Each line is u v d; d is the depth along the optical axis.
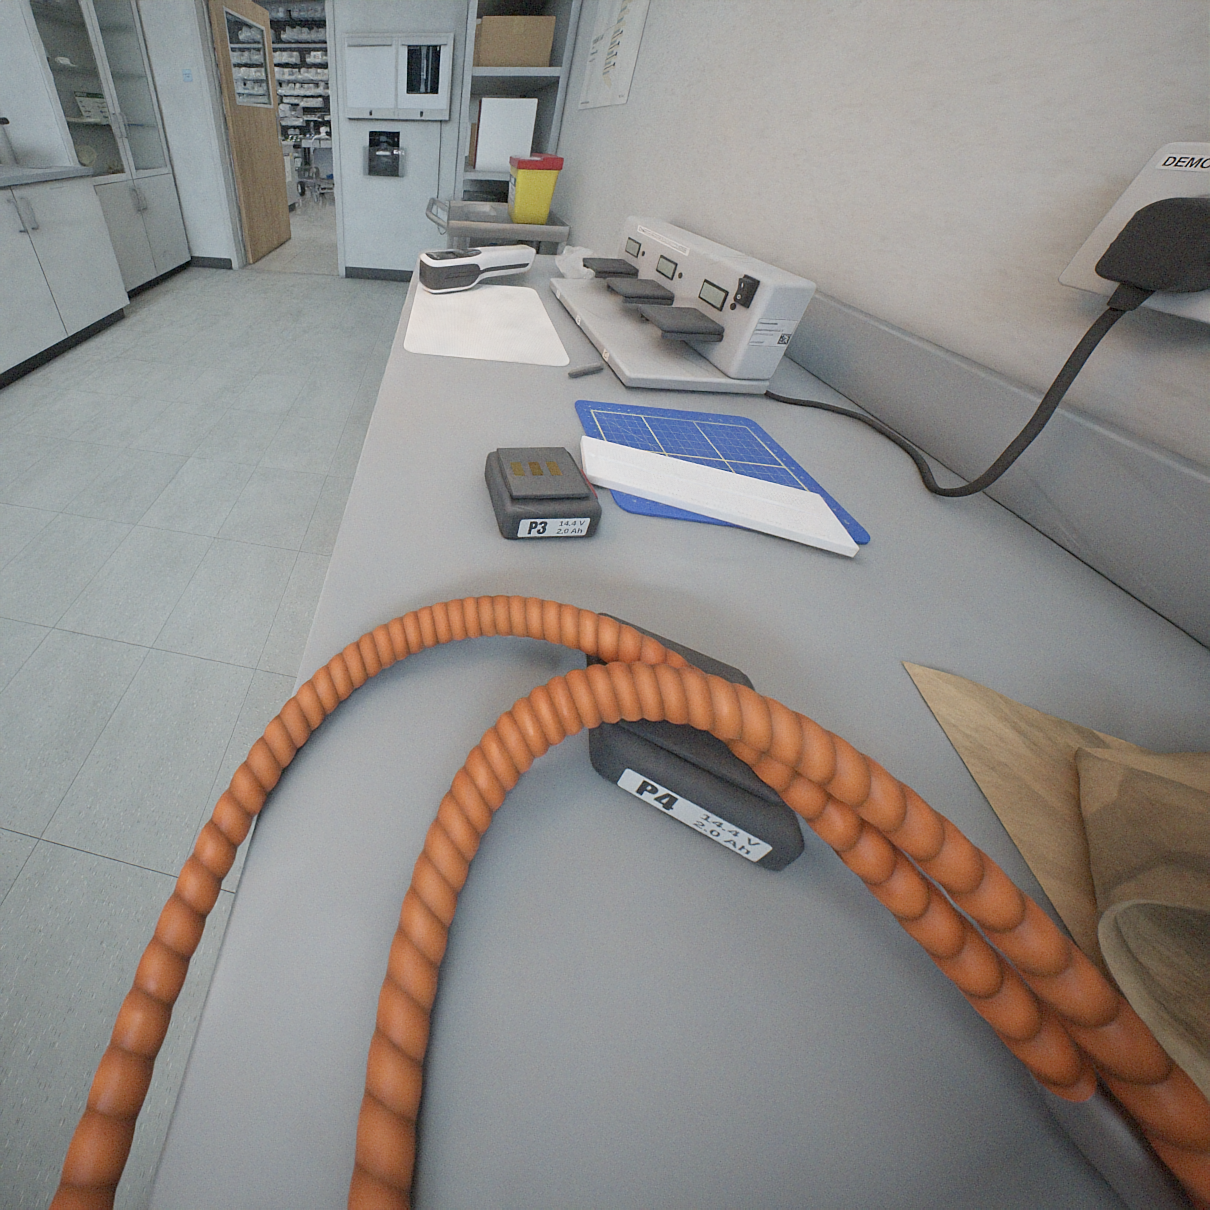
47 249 2.066
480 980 0.130
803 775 0.132
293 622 1.067
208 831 0.148
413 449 0.344
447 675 0.203
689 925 0.140
